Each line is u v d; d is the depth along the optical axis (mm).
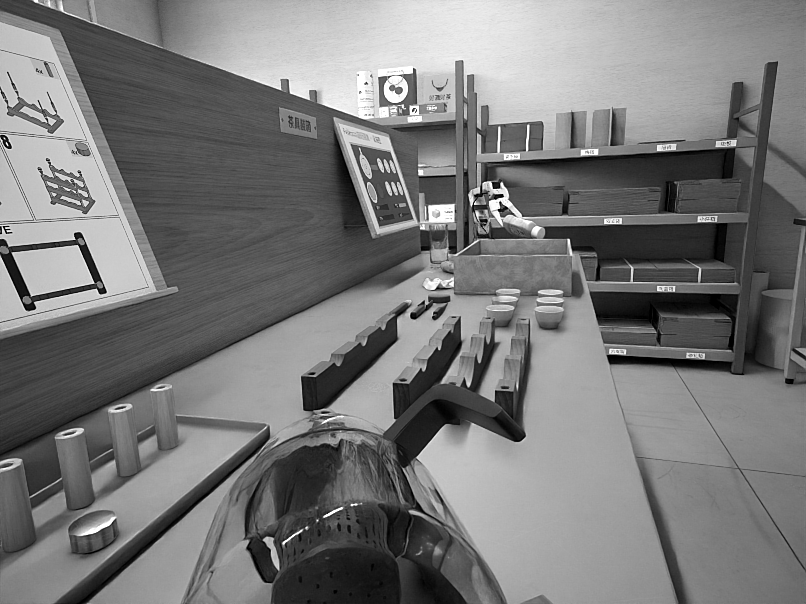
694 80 3170
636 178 3361
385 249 1751
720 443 2169
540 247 1637
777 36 3022
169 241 781
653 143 2812
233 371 792
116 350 694
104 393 678
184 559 386
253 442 535
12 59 544
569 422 583
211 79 866
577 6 3261
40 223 518
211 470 500
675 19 3136
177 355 803
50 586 361
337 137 1332
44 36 588
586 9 3251
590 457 507
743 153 3176
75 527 393
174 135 787
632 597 337
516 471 486
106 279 567
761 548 1558
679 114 3225
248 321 983
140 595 354
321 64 3786
